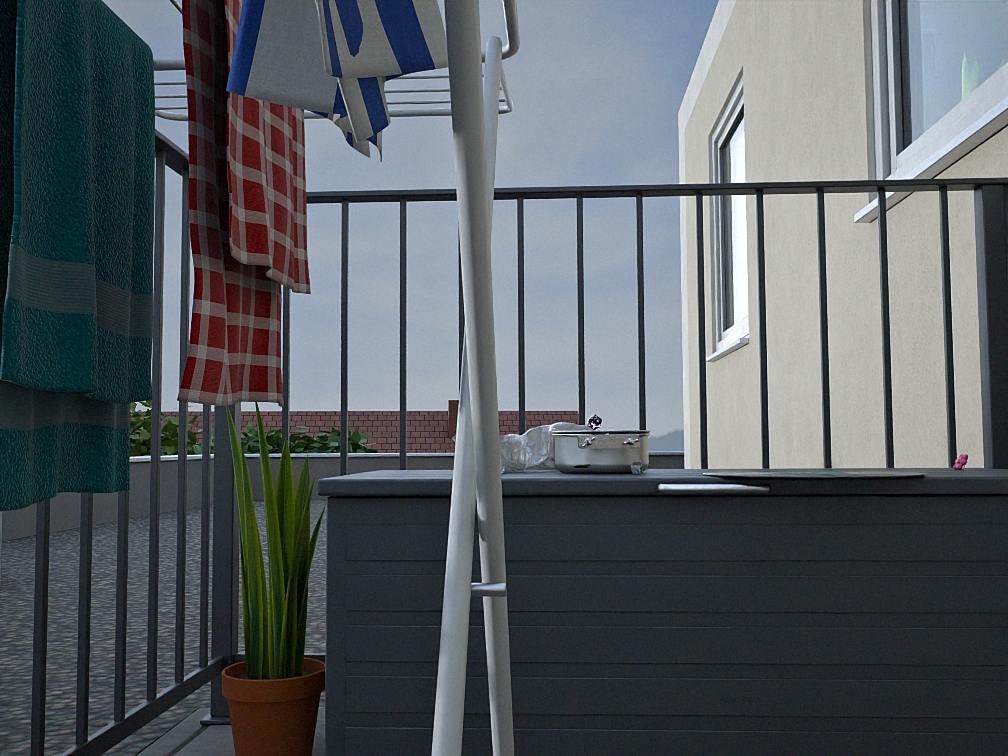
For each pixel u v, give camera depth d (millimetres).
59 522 5847
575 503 1341
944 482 1296
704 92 5396
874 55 2576
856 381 2694
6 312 674
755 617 1318
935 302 2126
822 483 1305
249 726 1494
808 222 3192
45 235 733
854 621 1311
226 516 1812
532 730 1322
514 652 1330
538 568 1338
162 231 1533
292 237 848
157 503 1504
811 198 3152
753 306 4102
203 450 1725
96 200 801
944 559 1306
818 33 3049
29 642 2521
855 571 1315
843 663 1305
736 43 4430
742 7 4280
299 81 495
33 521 5558
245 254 745
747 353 4241
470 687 1330
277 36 496
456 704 491
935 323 2127
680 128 6451
